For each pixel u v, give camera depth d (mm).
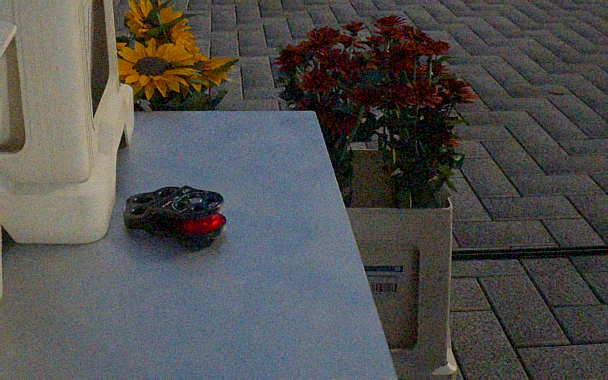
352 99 1088
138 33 1203
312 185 830
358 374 545
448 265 1172
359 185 1362
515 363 1281
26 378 539
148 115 1018
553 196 1855
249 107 2427
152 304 627
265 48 3014
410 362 1195
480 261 1590
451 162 1117
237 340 583
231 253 702
